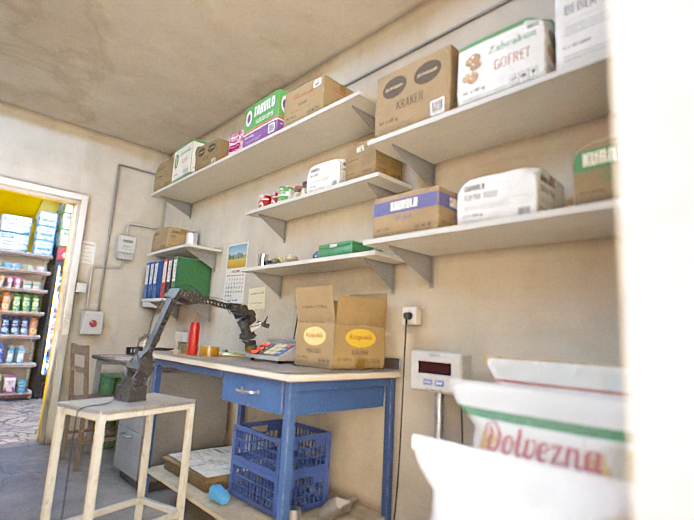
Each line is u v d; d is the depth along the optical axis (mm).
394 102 1943
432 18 2328
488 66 1635
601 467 1005
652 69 501
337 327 1903
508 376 1514
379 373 2025
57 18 2652
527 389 1240
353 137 2593
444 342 1985
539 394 1213
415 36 2396
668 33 495
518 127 1764
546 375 1444
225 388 2057
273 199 2823
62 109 3785
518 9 1969
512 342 1764
